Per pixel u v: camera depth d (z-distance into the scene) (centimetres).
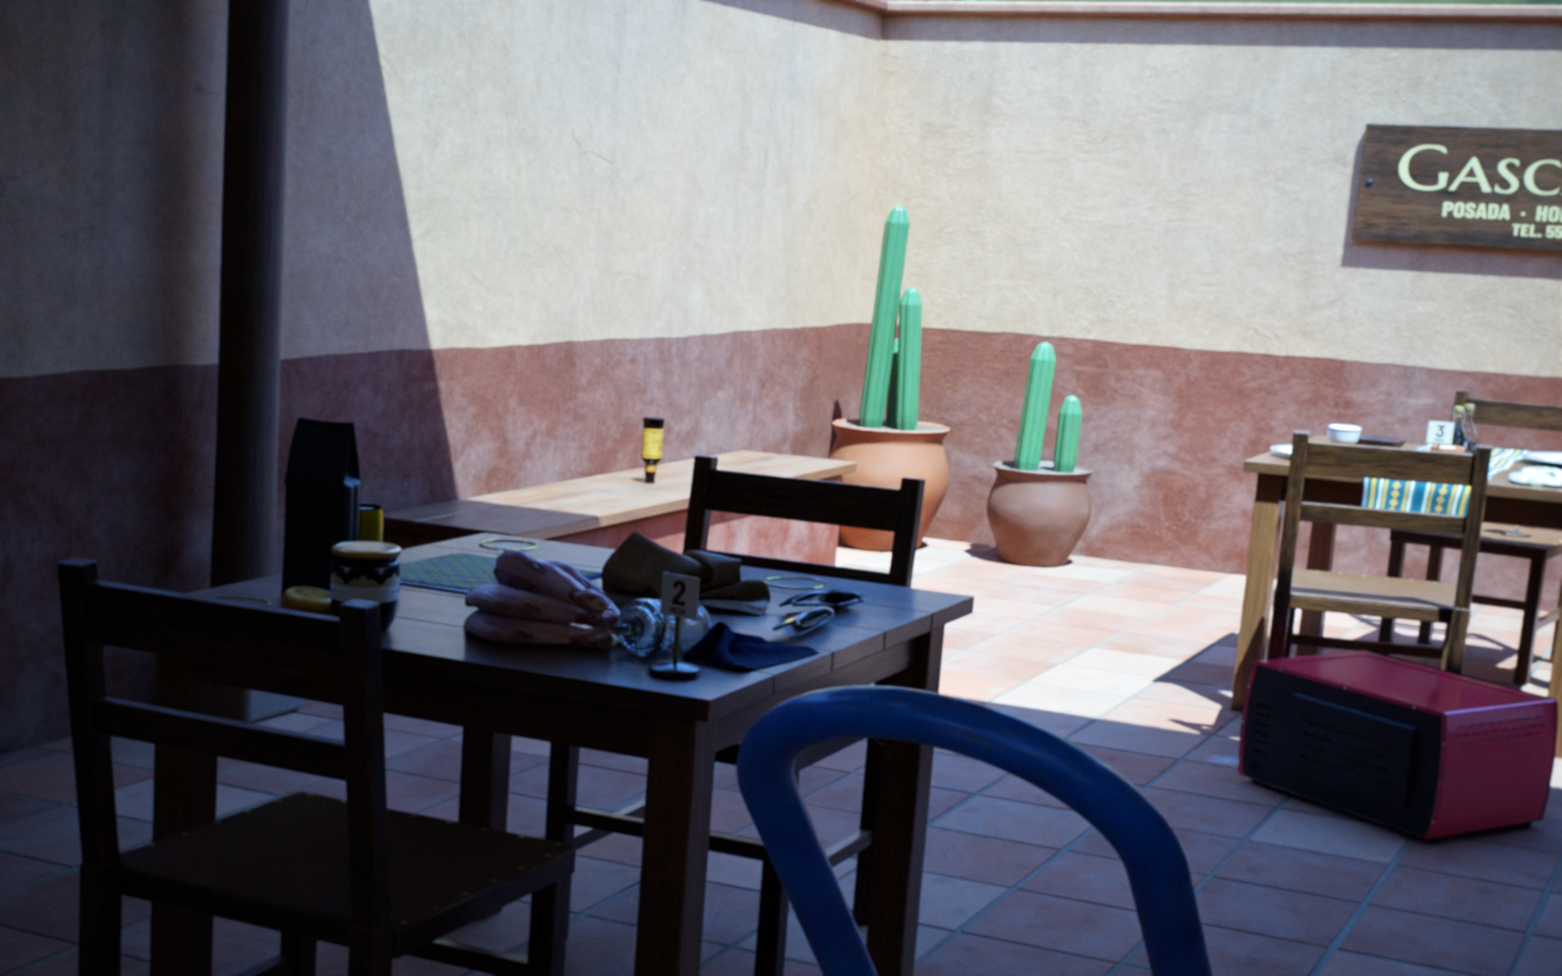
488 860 262.6
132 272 455.6
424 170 543.7
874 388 757.3
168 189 461.6
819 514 361.6
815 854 99.8
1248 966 352.5
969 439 789.1
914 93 780.1
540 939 269.7
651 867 254.0
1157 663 593.1
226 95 458.2
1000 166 769.8
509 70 571.2
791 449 765.9
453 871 257.6
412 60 532.4
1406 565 727.4
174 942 288.1
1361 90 712.6
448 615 284.8
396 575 271.2
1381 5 702.7
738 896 374.8
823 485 361.2
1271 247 732.4
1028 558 744.1
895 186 788.1
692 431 695.6
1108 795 85.4
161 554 476.6
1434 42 700.7
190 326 474.3
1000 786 456.3
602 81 614.2
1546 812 458.1
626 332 647.8
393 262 537.7
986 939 359.2
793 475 667.0
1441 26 699.1
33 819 398.5
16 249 425.5
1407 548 726.5
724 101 682.0
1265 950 360.8
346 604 224.2
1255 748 466.4
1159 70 740.6
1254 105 728.3
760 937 329.1
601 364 637.1
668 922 254.0
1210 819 439.2
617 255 636.3
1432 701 433.7
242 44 453.5
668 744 250.6
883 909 323.5
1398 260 715.0
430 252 551.2
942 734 85.9
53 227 433.5
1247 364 741.3
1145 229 750.3
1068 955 353.3
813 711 89.2
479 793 352.7
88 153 439.1
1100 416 766.5
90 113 438.0
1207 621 660.1
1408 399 719.7
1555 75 686.3
